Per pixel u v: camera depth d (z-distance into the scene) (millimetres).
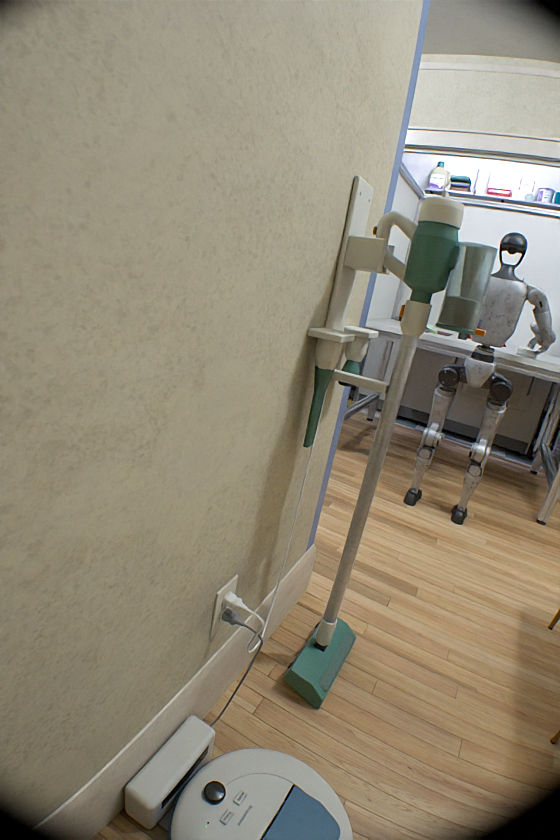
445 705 1006
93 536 454
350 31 606
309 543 1277
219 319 541
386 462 2543
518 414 3027
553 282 2562
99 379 401
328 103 616
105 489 450
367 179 840
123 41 307
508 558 1723
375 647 1174
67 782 527
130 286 400
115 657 553
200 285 489
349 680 1053
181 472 567
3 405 322
